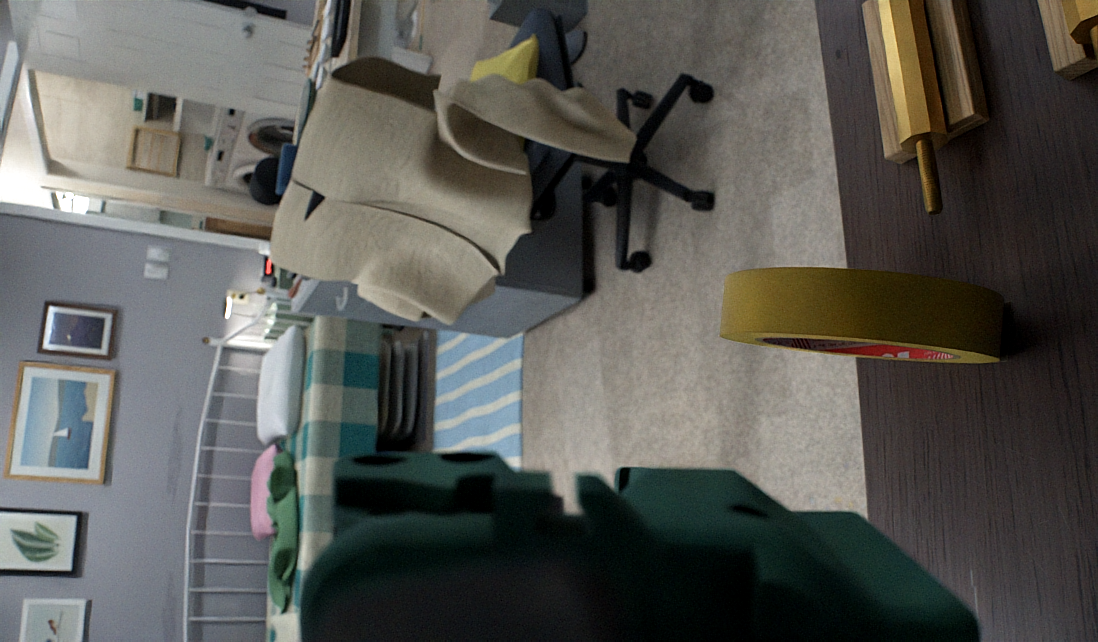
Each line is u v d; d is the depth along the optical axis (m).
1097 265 0.295
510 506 0.071
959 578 0.333
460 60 3.782
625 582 0.072
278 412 3.445
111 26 3.741
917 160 0.379
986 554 0.323
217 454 4.022
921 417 0.362
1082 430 0.293
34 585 3.500
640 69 2.284
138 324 3.974
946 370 0.353
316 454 3.240
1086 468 0.290
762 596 0.069
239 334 4.206
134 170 5.752
